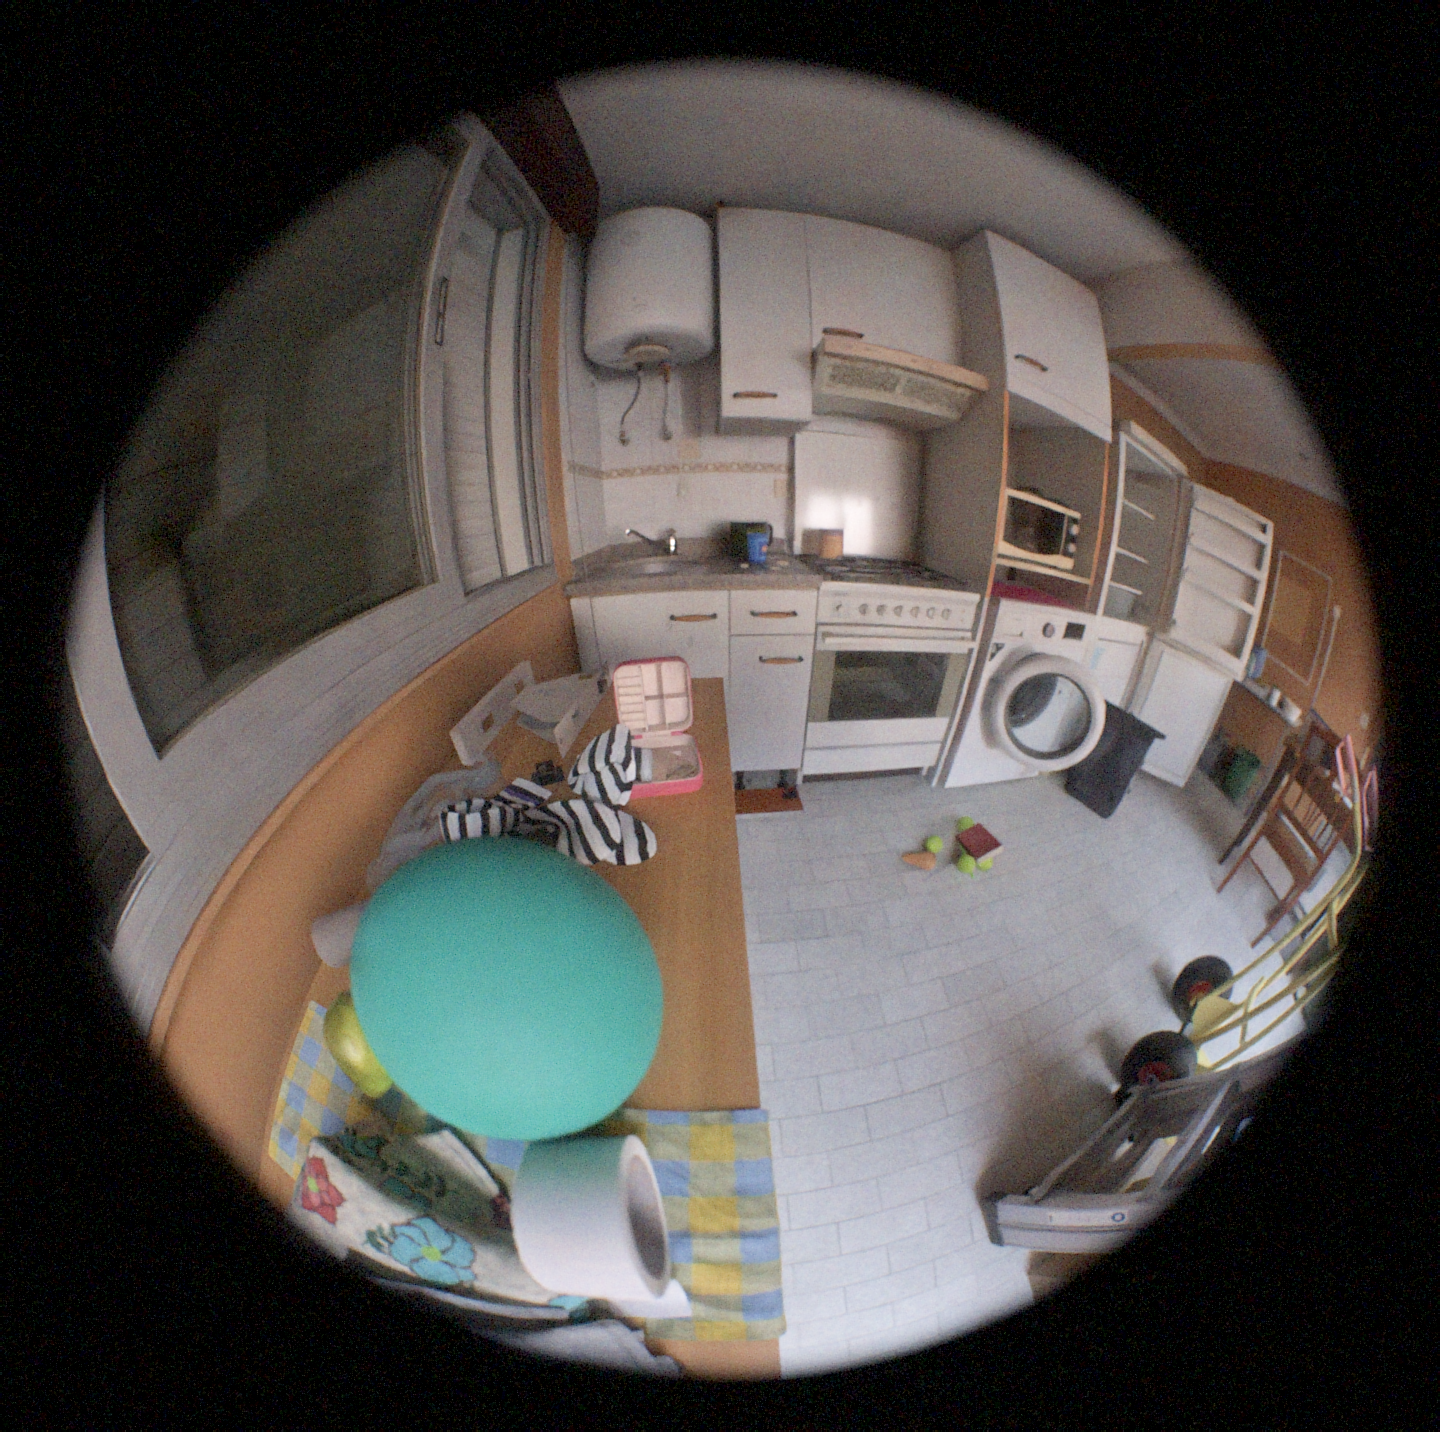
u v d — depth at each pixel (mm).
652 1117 161
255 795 178
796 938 1000
